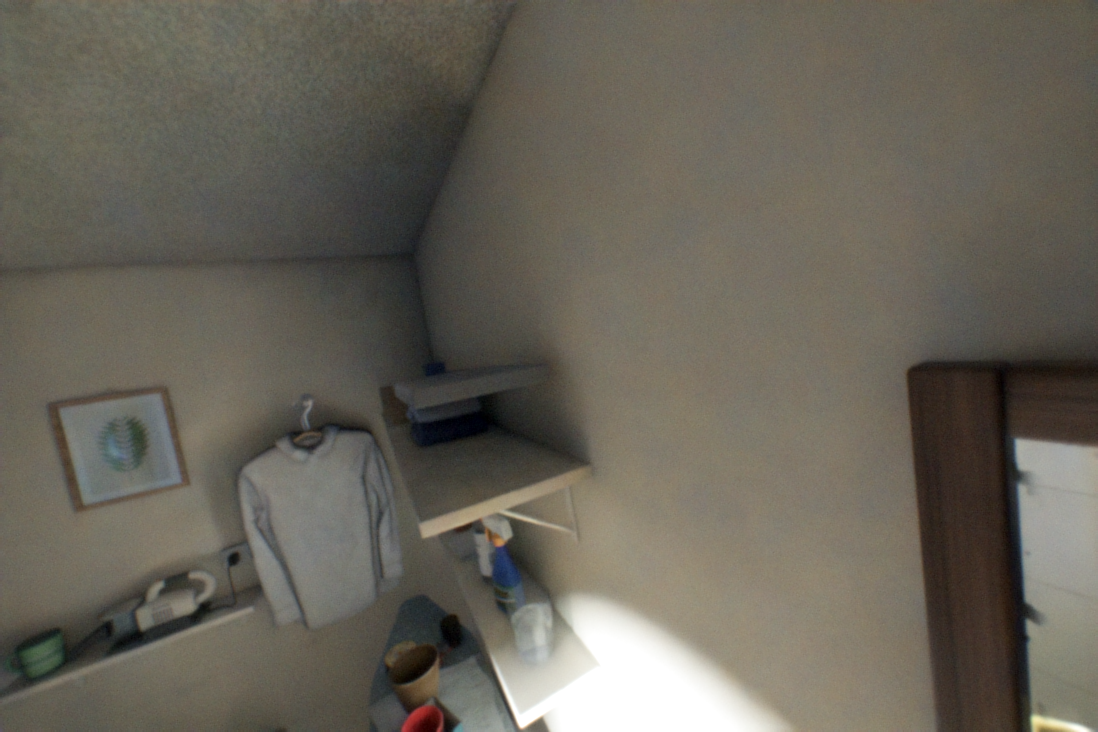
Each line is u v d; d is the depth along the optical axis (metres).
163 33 0.523
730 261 0.325
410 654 1.217
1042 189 0.176
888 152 0.221
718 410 0.364
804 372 0.286
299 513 1.425
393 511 1.578
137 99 0.629
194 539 1.439
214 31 0.532
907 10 0.204
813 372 0.280
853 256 0.245
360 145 0.858
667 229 0.381
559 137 0.524
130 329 1.360
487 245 0.861
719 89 0.306
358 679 1.687
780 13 0.258
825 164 0.250
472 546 1.195
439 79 0.694
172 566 1.411
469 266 1.015
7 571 1.233
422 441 0.898
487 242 0.857
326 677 1.632
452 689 1.226
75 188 0.847
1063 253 0.174
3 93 0.577
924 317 0.220
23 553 1.248
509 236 0.739
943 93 0.198
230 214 1.091
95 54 0.538
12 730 1.238
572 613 0.793
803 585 0.317
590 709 0.798
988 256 0.194
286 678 1.569
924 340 0.222
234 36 0.545
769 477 0.328
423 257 1.585
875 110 0.223
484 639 0.824
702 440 0.388
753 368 0.323
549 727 1.114
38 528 1.262
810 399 0.285
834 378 0.268
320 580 1.458
